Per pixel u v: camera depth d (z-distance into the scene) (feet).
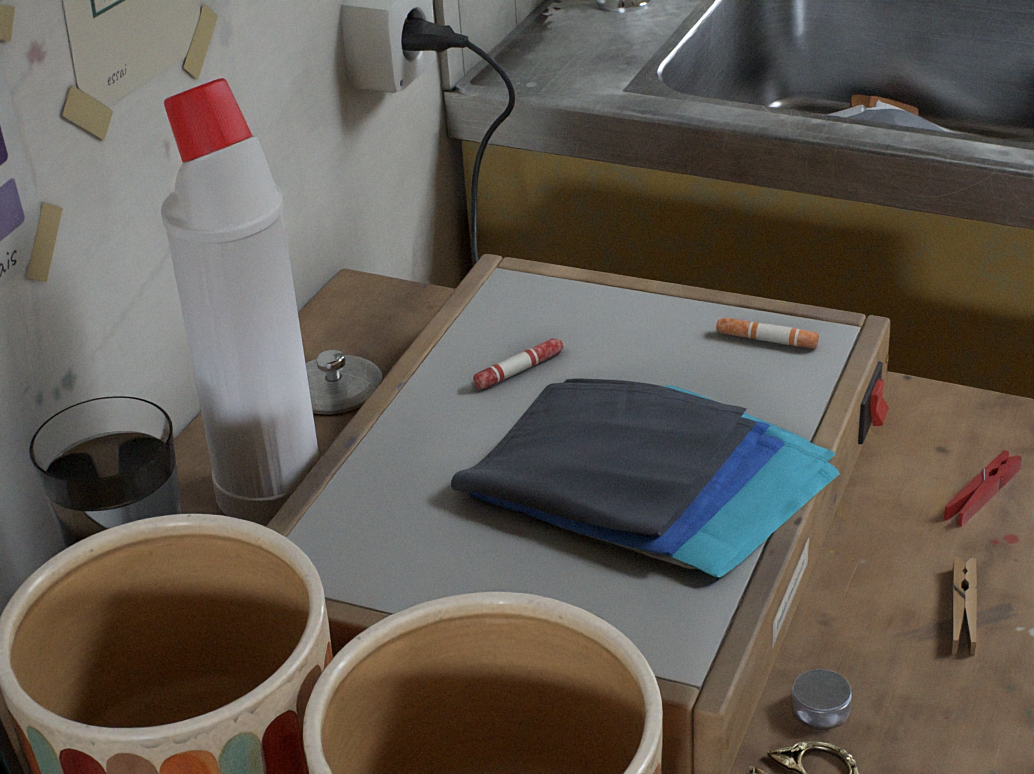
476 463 3.438
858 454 3.678
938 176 4.371
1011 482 3.612
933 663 3.197
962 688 3.141
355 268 4.587
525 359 3.669
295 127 4.169
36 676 2.889
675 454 3.333
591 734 2.843
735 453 3.343
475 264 4.058
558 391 3.595
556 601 2.758
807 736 3.069
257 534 2.942
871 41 5.593
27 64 3.237
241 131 3.205
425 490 3.377
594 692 2.784
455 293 3.955
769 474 3.313
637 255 4.884
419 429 3.541
